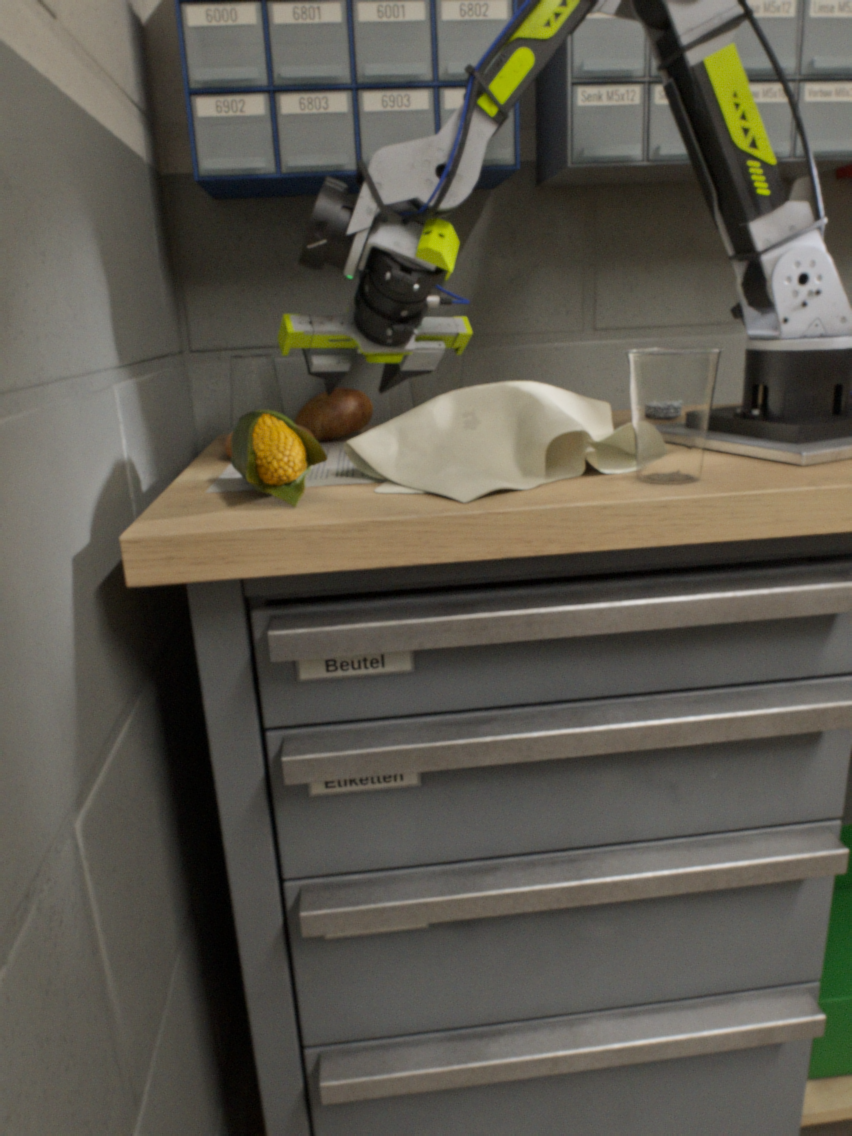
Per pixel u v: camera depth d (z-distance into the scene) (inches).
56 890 18.22
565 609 23.48
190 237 37.25
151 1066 24.46
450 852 27.02
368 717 25.30
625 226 39.12
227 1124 34.51
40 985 16.90
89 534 22.53
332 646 23.05
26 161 19.73
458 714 25.66
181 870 30.14
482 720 25.50
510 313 39.74
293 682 24.69
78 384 22.79
